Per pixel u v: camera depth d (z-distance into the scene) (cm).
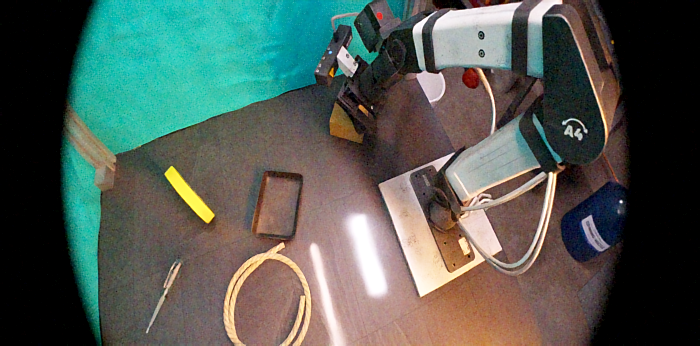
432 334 48.7
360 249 55.2
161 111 60.3
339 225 57.2
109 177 58.3
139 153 63.4
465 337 48.4
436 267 52.8
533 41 22.7
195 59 54.7
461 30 29.8
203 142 65.1
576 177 153.6
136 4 41.3
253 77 64.4
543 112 23.8
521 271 33.6
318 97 71.8
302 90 72.7
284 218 57.3
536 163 28.9
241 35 55.1
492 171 35.8
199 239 55.0
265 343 47.4
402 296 51.5
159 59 50.8
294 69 67.6
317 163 63.4
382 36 41.4
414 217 57.1
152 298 49.4
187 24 48.4
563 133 22.8
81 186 51.1
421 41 34.8
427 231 55.9
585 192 149.3
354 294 51.5
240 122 67.8
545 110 23.5
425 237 55.3
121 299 48.7
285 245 55.1
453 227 54.9
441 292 51.9
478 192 40.2
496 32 26.3
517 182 151.2
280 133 66.7
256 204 56.3
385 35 41.3
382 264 54.0
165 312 48.5
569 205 145.5
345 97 53.1
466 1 172.5
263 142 65.4
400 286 52.3
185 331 47.4
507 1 135.1
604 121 18.9
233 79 62.4
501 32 25.8
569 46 19.1
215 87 62.0
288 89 72.1
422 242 54.9
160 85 55.2
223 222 56.8
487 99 177.2
